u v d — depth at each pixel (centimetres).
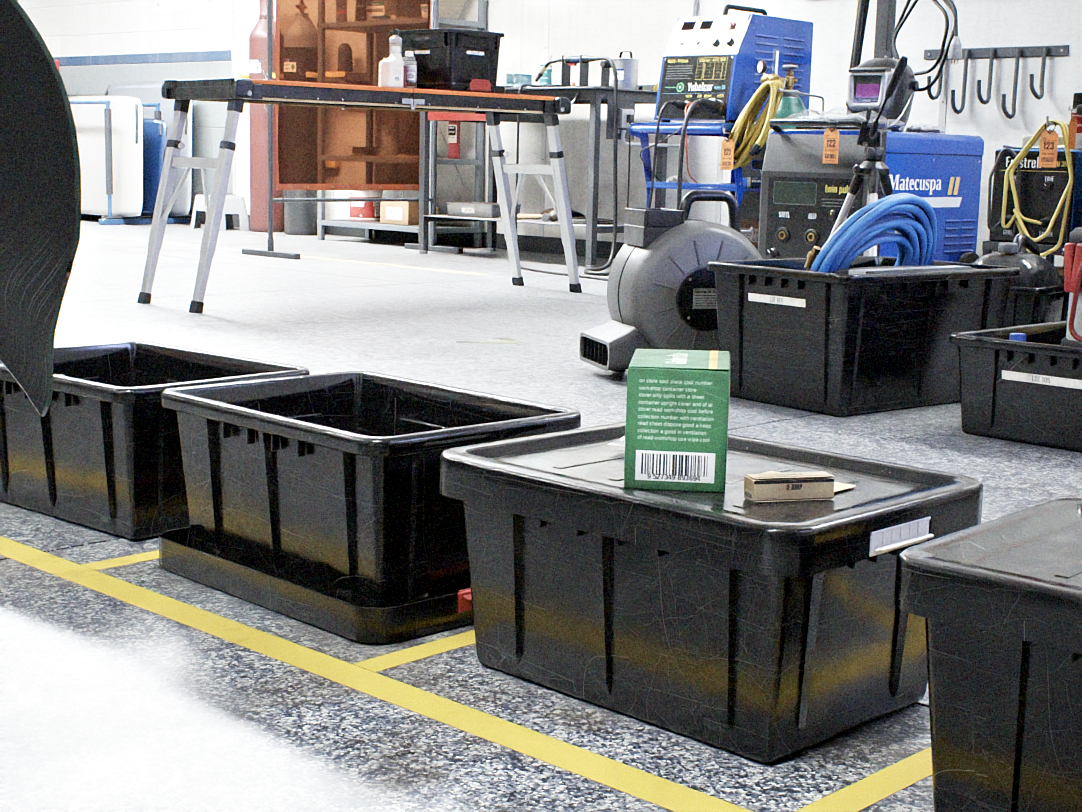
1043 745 123.3
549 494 154.1
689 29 680.7
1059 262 675.6
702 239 384.9
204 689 160.7
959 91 699.6
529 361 420.1
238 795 134.8
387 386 220.2
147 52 1127.4
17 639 175.4
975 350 318.6
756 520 138.6
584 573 155.8
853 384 340.8
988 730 125.5
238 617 185.5
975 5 690.5
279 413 215.3
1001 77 685.5
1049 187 555.5
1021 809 125.7
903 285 344.4
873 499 152.7
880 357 344.9
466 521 167.1
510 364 413.1
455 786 137.8
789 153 600.8
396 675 166.4
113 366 259.8
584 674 158.4
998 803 126.2
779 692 142.2
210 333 464.2
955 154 615.6
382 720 153.2
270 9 773.4
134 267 702.4
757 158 731.3
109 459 218.5
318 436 178.8
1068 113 666.5
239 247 859.5
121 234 951.3
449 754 145.0
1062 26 664.7
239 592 192.5
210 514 200.6
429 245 872.3
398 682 164.1
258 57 998.2
